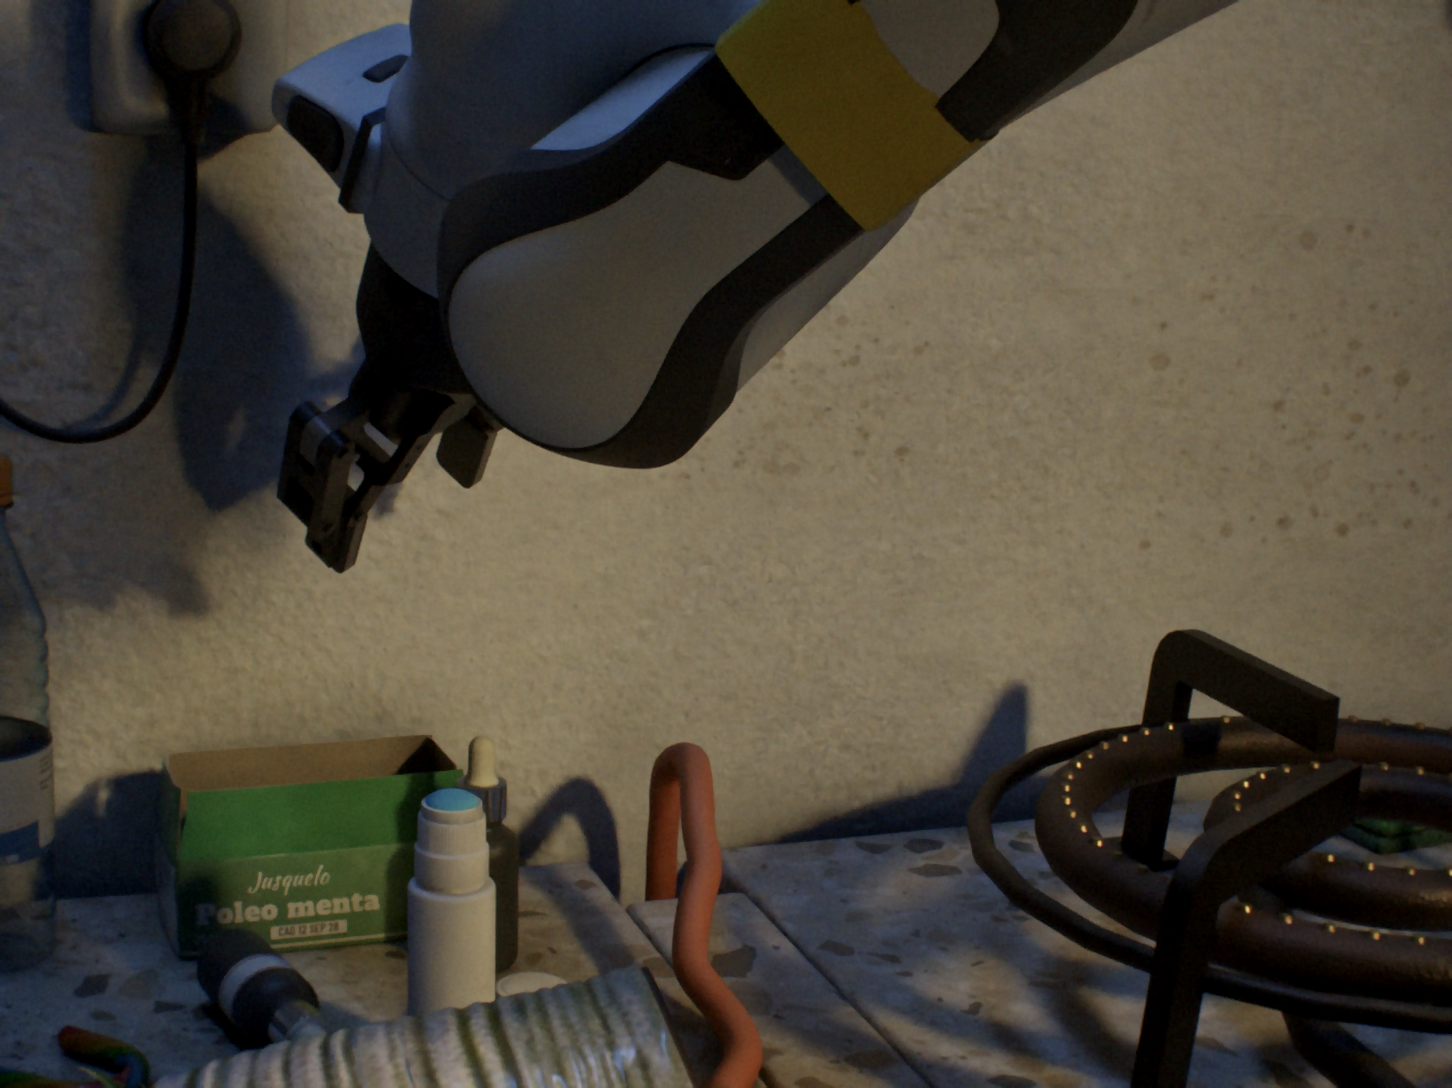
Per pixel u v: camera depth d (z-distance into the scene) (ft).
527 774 3.369
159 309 3.024
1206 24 3.519
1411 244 3.754
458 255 2.013
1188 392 3.649
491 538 3.270
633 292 1.924
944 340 3.468
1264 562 3.777
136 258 2.998
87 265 2.975
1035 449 3.567
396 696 3.268
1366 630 3.890
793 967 3.002
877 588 3.517
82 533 3.049
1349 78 3.639
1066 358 3.553
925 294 3.439
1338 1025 2.417
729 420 3.366
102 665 3.098
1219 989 2.380
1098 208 3.517
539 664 3.339
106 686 3.106
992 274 3.474
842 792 3.572
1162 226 3.566
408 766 3.179
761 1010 2.858
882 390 3.447
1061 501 3.604
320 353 3.120
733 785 3.499
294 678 3.205
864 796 3.588
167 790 2.939
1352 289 3.727
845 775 3.567
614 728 3.405
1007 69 1.683
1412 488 3.862
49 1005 2.733
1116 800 3.769
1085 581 3.653
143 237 2.995
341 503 2.714
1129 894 2.579
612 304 1.936
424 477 3.214
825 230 1.828
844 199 1.771
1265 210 3.631
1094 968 3.033
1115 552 3.662
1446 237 3.778
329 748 3.115
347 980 2.881
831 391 3.417
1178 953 2.345
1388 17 3.643
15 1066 2.555
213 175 3.012
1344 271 3.714
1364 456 3.809
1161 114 3.523
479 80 2.226
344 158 2.484
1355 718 3.251
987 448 3.535
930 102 1.722
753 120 1.797
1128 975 3.011
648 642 3.395
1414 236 3.753
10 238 2.929
